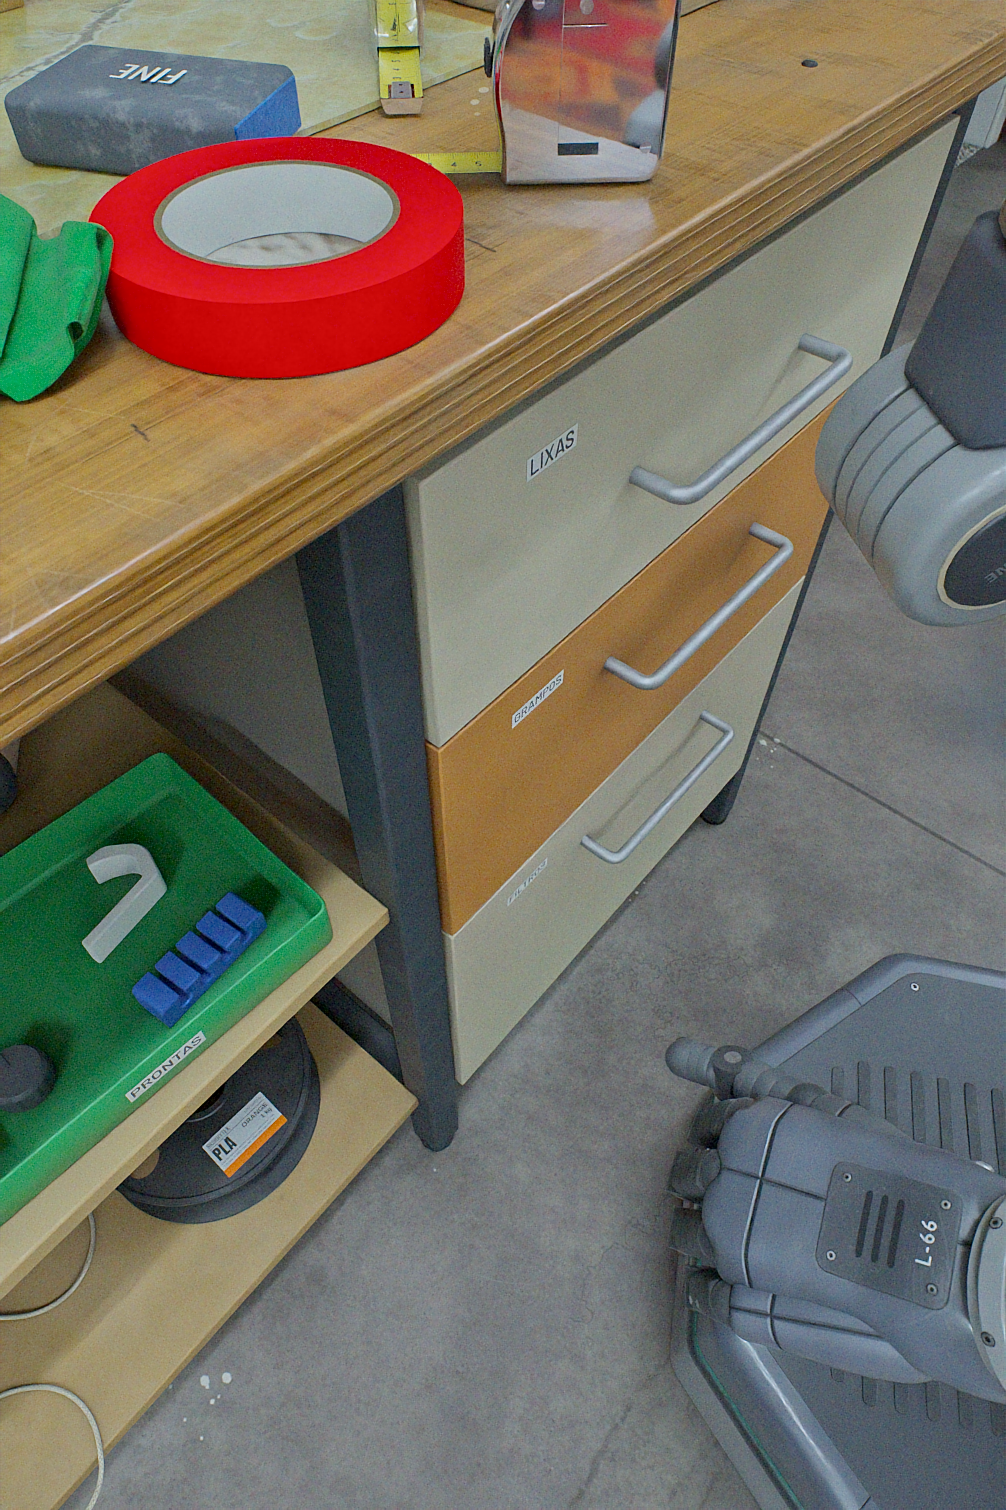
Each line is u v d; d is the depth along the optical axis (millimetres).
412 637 441
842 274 598
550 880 792
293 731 634
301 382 303
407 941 632
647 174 389
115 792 621
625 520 541
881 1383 688
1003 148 2659
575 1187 1002
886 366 382
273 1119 823
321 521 298
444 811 557
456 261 319
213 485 271
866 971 896
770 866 1242
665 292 386
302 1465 858
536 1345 916
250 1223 833
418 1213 986
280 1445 867
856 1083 820
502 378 332
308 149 353
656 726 797
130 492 269
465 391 320
